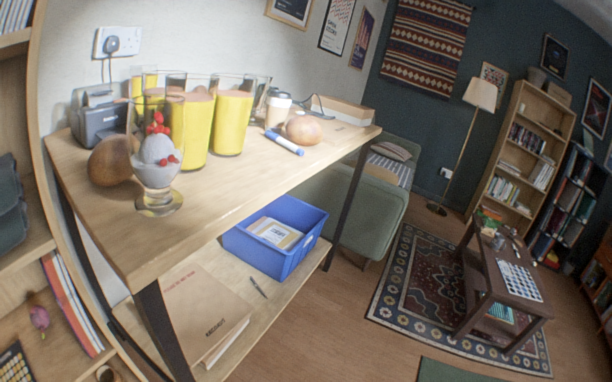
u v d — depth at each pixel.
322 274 1.516
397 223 1.368
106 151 0.248
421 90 2.594
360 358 1.047
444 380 0.950
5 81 0.166
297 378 0.900
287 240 1.268
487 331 1.111
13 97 0.209
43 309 0.319
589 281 1.675
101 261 0.668
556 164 1.911
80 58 0.372
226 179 0.381
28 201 0.262
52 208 0.229
